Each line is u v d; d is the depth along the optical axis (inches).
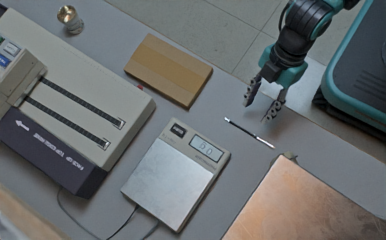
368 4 65.31
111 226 39.24
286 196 28.81
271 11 77.49
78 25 44.86
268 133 39.95
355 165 38.17
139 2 81.41
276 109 35.58
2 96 37.58
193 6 79.75
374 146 68.42
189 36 78.07
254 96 41.16
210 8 79.19
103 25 45.46
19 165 42.05
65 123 39.54
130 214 39.34
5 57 36.59
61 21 44.05
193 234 38.15
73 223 39.75
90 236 39.22
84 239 39.20
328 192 28.56
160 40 42.81
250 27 77.09
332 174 38.18
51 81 41.01
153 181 38.09
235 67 75.22
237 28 77.35
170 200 37.42
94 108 39.62
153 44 42.78
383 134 64.69
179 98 40.78
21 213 13.00
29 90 40.27
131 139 40.64
